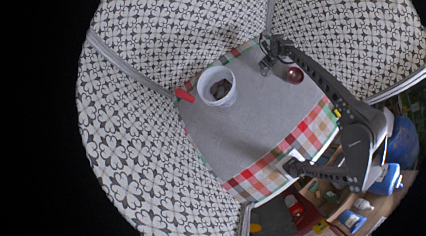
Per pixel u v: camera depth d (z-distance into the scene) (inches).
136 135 7.22
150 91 16.15
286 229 26.62
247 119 23.83
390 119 13.49
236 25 24.22
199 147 21.08
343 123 4.93
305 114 24.22
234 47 31.17
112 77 4.66
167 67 18.61
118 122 4.51
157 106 16.66
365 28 8.71
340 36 14.99
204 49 23.70
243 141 22.07
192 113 23.98
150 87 16.25
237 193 17.24
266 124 23.46
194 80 27.33
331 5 11.63
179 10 11.24
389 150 9.56
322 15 15.11
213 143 21.66
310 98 25.67
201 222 5.04
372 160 2.67
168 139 14.51
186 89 26.34
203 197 10.50
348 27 11.96
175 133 18.04
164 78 19.84
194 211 6.31
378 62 9.60
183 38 16.81
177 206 5.02
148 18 7.43
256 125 23.38
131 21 4.72
